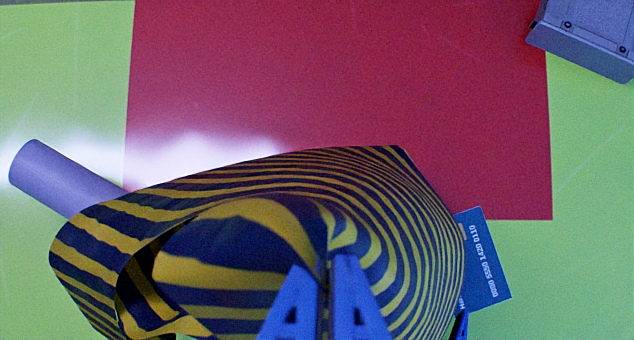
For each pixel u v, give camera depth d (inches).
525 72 24.84
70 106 24.83
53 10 25.36
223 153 24.53
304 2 25.27
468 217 24.09
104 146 24.61
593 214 24.10
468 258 23.89
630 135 24.48
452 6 25.21
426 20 25.14
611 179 24.26
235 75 24.91
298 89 24.82
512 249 23.96
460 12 25.17
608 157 24.38
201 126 24.67
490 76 24.83
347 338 4.42
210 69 24.95
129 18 25.27
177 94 24.84
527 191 24.24
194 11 25.27
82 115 24.77
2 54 25.15
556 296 23.71
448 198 24.23
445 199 24.23
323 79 24.86
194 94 24.83
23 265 24.04
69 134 24.68
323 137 24.57
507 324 23.60
